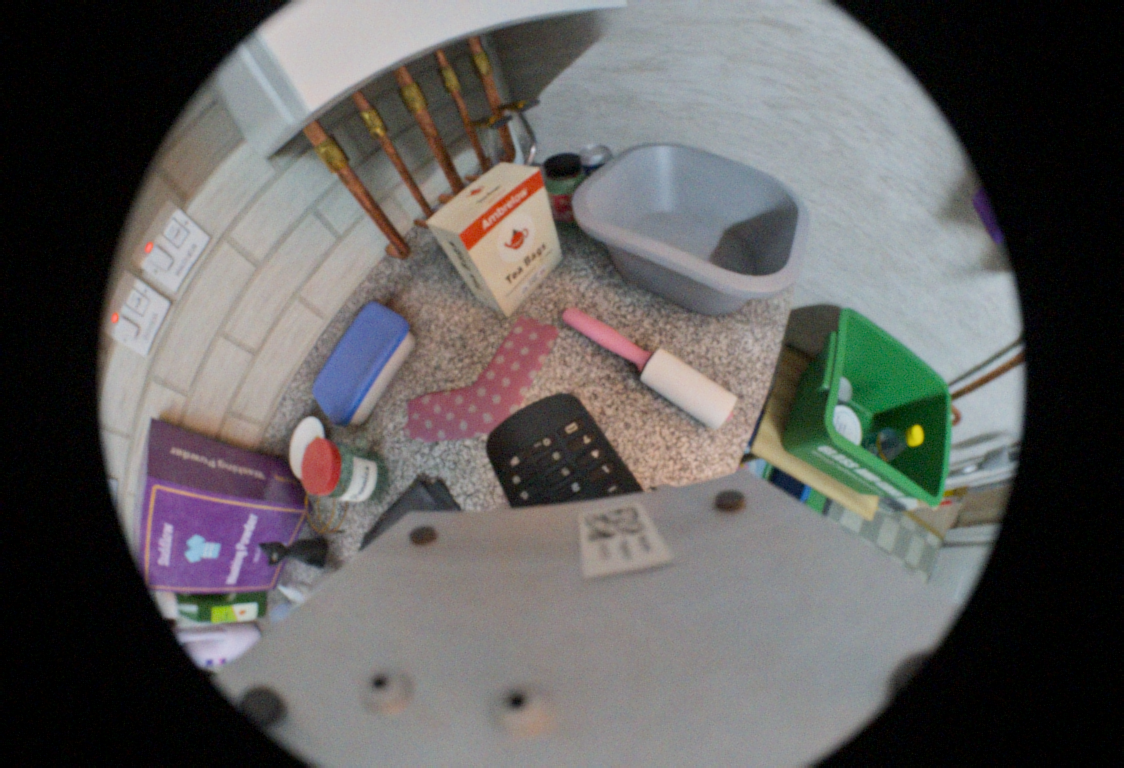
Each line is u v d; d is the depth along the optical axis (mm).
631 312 382
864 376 436
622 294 395
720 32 175
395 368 407
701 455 299
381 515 333
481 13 101
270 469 327
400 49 90
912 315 290
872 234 268
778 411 548
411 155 369
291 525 318
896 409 408
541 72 361
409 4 68
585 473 114
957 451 318
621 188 377
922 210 169
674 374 295
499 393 363
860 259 316
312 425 394
